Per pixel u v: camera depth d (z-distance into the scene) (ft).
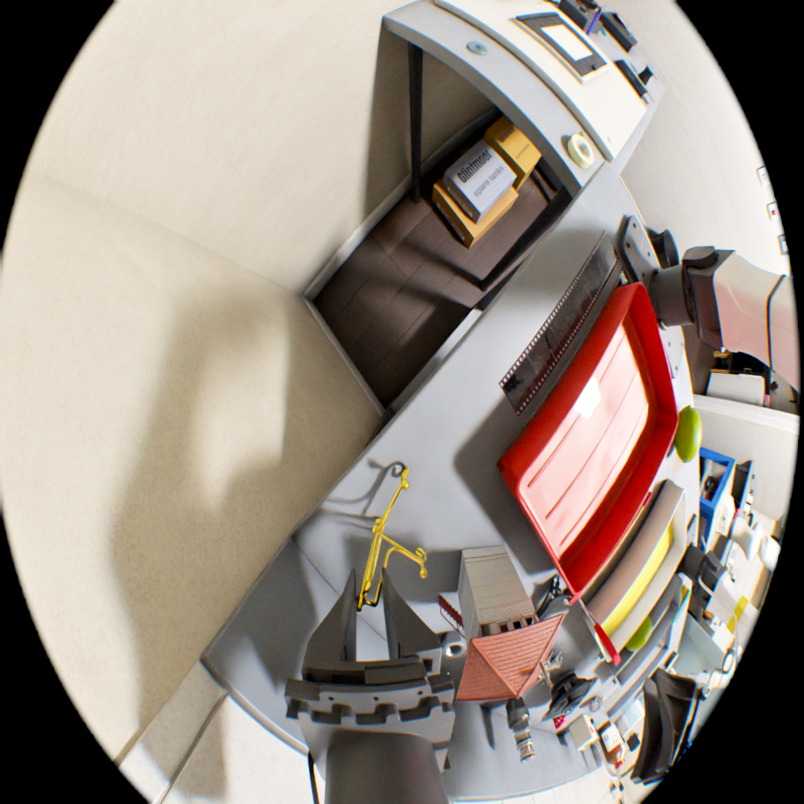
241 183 1.347
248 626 0.413
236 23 0.409
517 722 0.586
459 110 2.574
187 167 0.857
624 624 0.624
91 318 0.319
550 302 0.660
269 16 0.506
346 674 0.240
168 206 0.899
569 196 1.105
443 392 0.706
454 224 3.346
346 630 0.322
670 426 0.509
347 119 1.659
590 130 0.813
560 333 0.662
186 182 0.922
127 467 0.351
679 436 0.540
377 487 0.739
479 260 3.470
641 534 0.623
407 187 3.367
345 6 0.713
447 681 0.236
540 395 0.681
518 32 0.755
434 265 3.536
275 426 1.213
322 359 2.646
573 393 0.547
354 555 0.761
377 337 3.668
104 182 0.338
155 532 0.359
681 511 0.510
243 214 1.578
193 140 0.768
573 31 0.618
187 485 0.548
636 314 0.559
